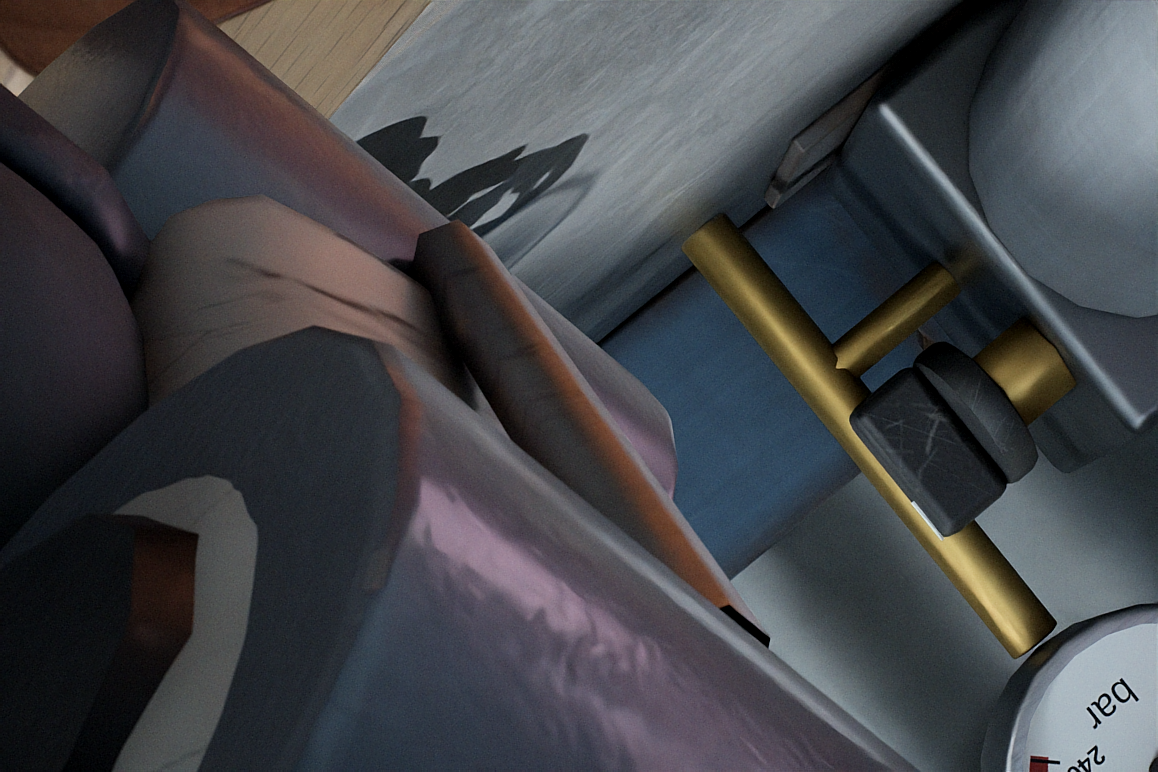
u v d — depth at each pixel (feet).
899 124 1.939
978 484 1.941
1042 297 1.928
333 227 0.251
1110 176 1.638
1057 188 1.737
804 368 2.032
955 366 1.926
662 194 1.734
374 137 1.022
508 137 1.209
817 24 1.575
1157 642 1.965
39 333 0.204
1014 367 1.940
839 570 2.461
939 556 2.027
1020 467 1.937
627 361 2.223
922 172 1.941
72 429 0.205
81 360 0.207
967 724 2.451
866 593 2.464
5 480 0.200
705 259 2.041
